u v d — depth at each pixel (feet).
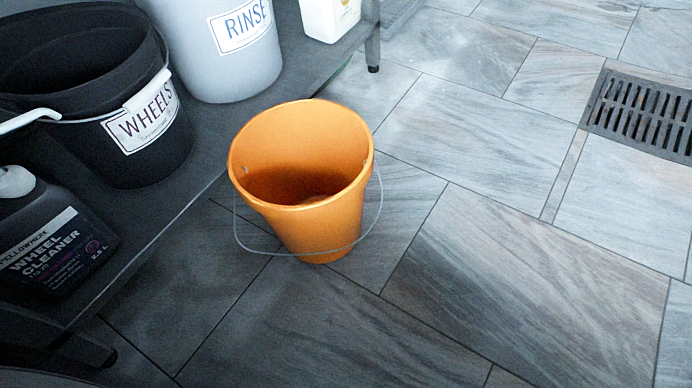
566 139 3.481
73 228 2.095
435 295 2.733
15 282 1.991
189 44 2.702
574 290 2.697
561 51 4.198
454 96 3.877
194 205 2.646
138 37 2.571
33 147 3.000
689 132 3.453
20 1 2.834
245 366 2.534
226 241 3.076
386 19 4.524
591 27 4.425
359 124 2.491
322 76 3.315
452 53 4.269
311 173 3.074
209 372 2.522
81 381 1.442
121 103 2.180
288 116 2.665
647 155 3.332
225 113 3.092
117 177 2.569
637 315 2.573
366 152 2.497
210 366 2.544
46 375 1.291
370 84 4.052
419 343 2.558
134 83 2.184
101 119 2.170
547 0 4.788
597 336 2.512
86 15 2.481
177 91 3.282
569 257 2.839
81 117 2.114
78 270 2.227
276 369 2.514
